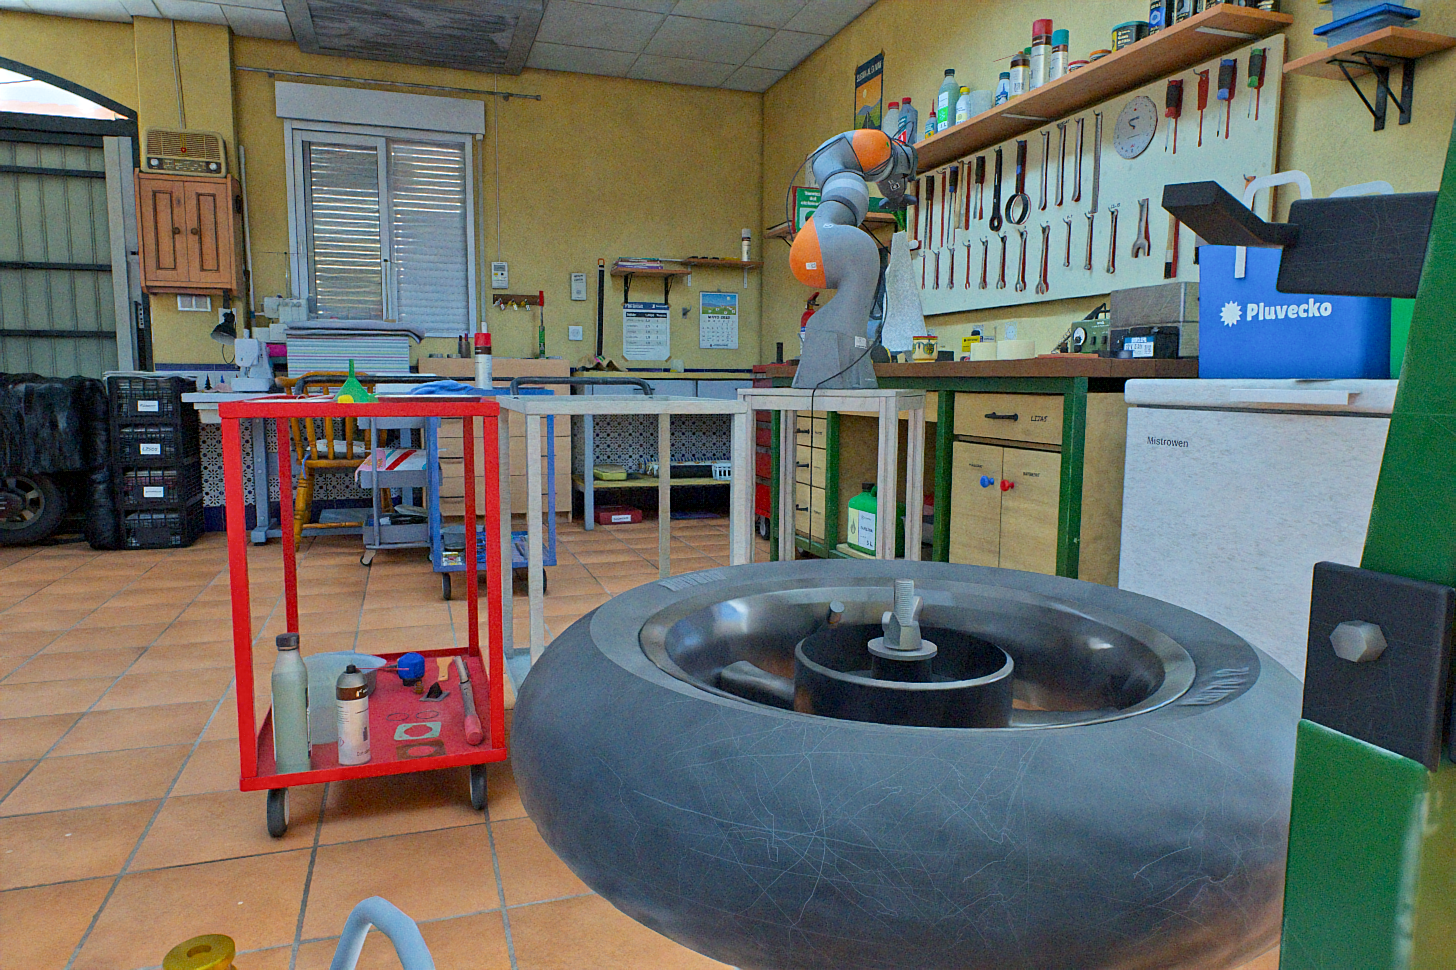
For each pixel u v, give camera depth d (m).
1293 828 0.296
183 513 4.577
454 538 3.985
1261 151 2.469
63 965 1.342
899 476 3.748
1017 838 0.351
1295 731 0.427
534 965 1.348
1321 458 1.680
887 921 0.347
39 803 1.848
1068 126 3.178
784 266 5.696
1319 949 0.289
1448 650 0.256
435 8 4.475
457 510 5.238
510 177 5.512
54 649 2.885
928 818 0.356
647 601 0.630
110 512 4.471
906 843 0.352
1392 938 0.267
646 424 5.928
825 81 5.069
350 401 1.902
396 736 1.875
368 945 1.393
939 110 3.640
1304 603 1.721
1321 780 0.287
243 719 1.618
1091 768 0.372
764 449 4.665
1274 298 1.951
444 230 5.505
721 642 0.647
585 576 3.991
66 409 4.414
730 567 0.725
